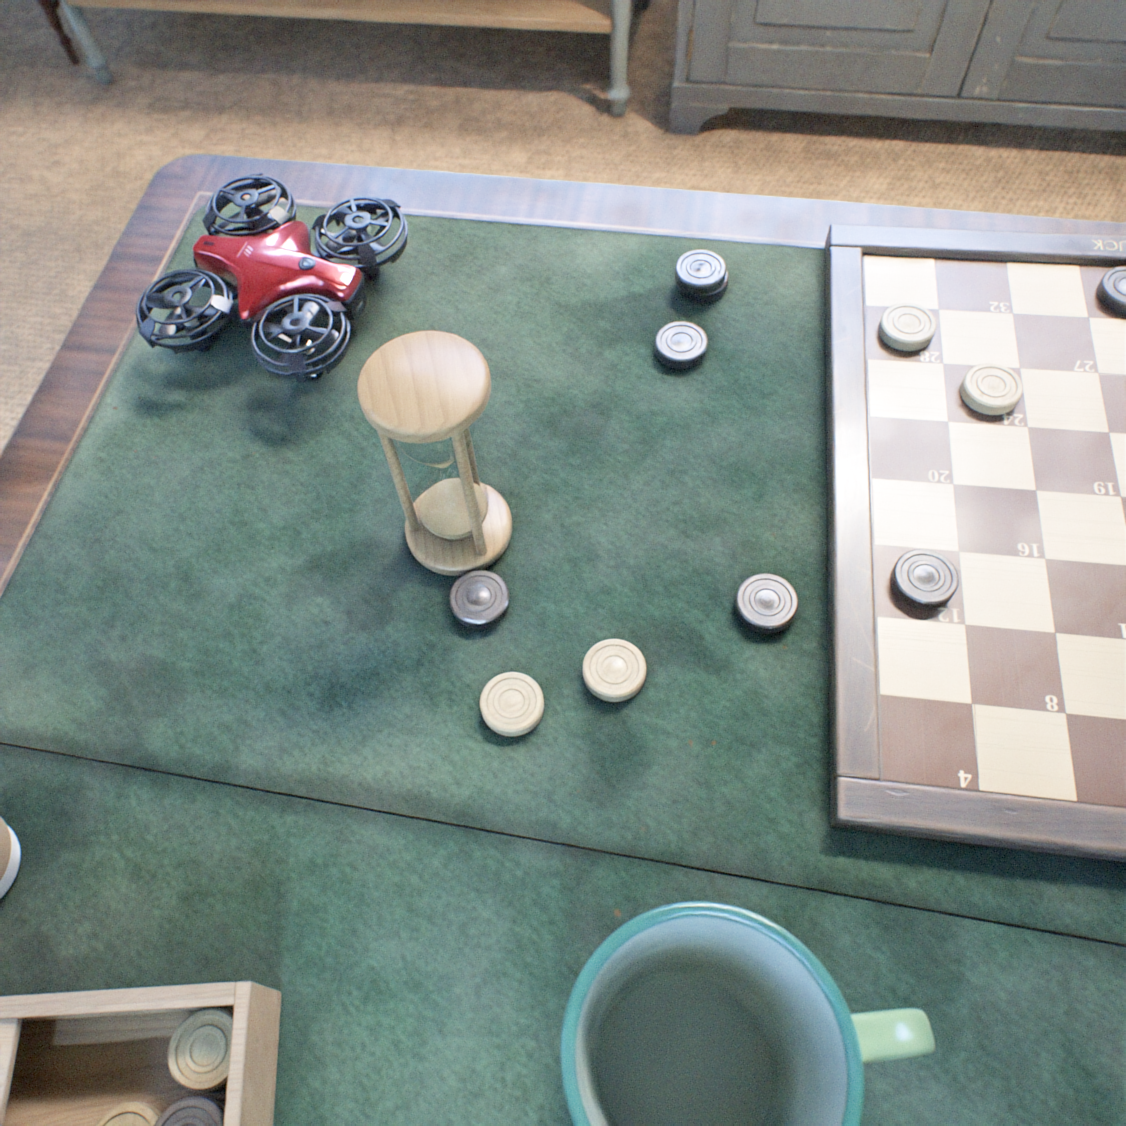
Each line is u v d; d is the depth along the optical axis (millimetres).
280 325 547
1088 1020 384
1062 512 484
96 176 1793
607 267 601
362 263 564
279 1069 396
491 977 407
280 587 506
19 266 1690
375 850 436
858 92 1609
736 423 537
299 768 457
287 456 547
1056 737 429
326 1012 405
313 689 476
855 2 1485
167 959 420
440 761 454
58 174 1803
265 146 1802
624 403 549
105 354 595
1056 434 506
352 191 651
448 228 628
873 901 416
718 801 436
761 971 341
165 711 476
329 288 553
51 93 1926
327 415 559
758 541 500
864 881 415
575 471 529
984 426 512
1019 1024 385
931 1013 389
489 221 628
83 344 600
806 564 491
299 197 652
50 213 1752
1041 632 453
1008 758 426
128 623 502
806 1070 331
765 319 572
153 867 439
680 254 602
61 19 2050
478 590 488
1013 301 552
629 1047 387
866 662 446
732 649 472
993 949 399
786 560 493
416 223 632
